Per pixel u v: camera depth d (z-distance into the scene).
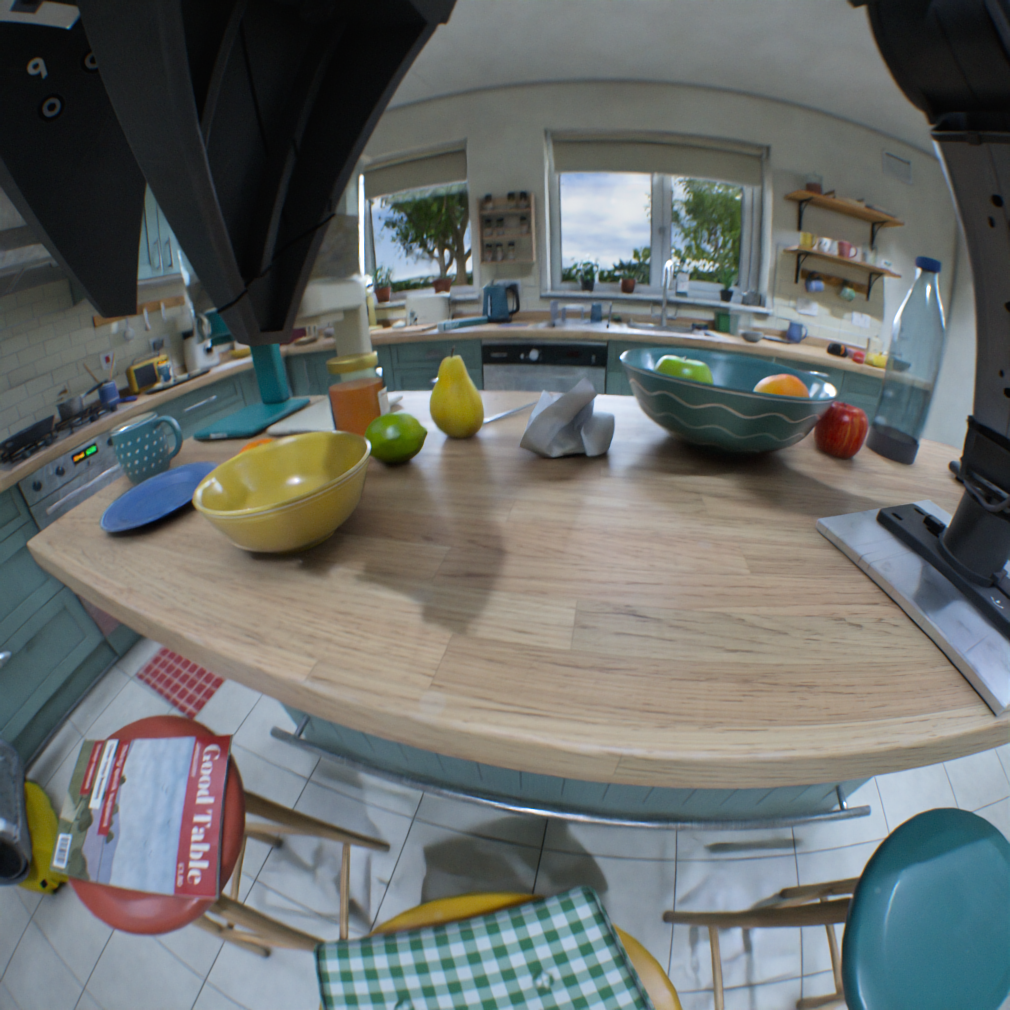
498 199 1.875
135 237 0.072
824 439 0.423
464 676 0.195
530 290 2.138
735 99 1.252
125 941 0.333
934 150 0.873
